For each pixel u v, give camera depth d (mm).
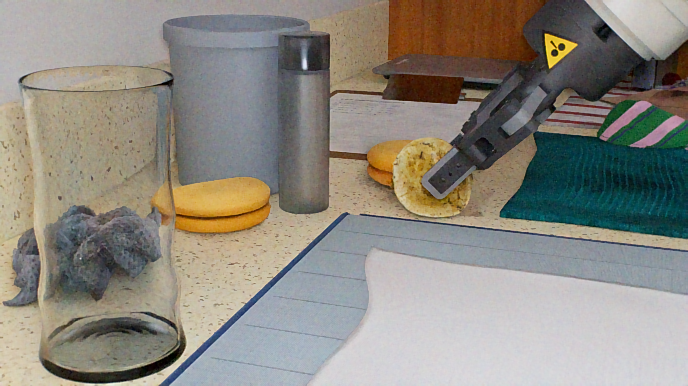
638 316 501
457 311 506
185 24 767
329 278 551
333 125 970
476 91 1186
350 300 520
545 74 632
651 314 504
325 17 1161
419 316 499
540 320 497
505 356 455
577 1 623
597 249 605
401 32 1412
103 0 728
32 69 656
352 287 538
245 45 687
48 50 670
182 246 626
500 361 450
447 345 466
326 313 503
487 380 432
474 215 699
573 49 623
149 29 796
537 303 518
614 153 871
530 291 534
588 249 605
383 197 739
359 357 451
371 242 612
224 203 634
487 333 480
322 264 572
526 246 608
